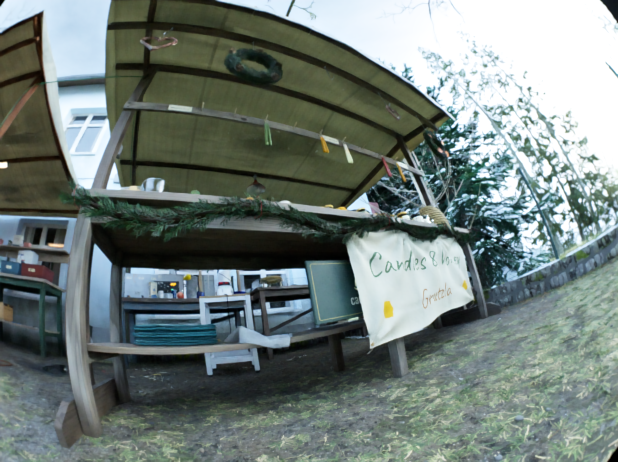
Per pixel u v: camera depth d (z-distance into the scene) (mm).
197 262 1182
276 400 867
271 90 1768
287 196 3211
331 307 834
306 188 3171
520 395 297
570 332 386
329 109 2113
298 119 2137
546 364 339
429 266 1124
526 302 1269
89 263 698
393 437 389
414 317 965
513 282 1517
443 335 1490
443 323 1886
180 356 2445
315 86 1791
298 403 797
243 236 1063
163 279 2300
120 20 728
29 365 631
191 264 1162
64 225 2271
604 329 209
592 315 340
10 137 851
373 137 2543
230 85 1663
